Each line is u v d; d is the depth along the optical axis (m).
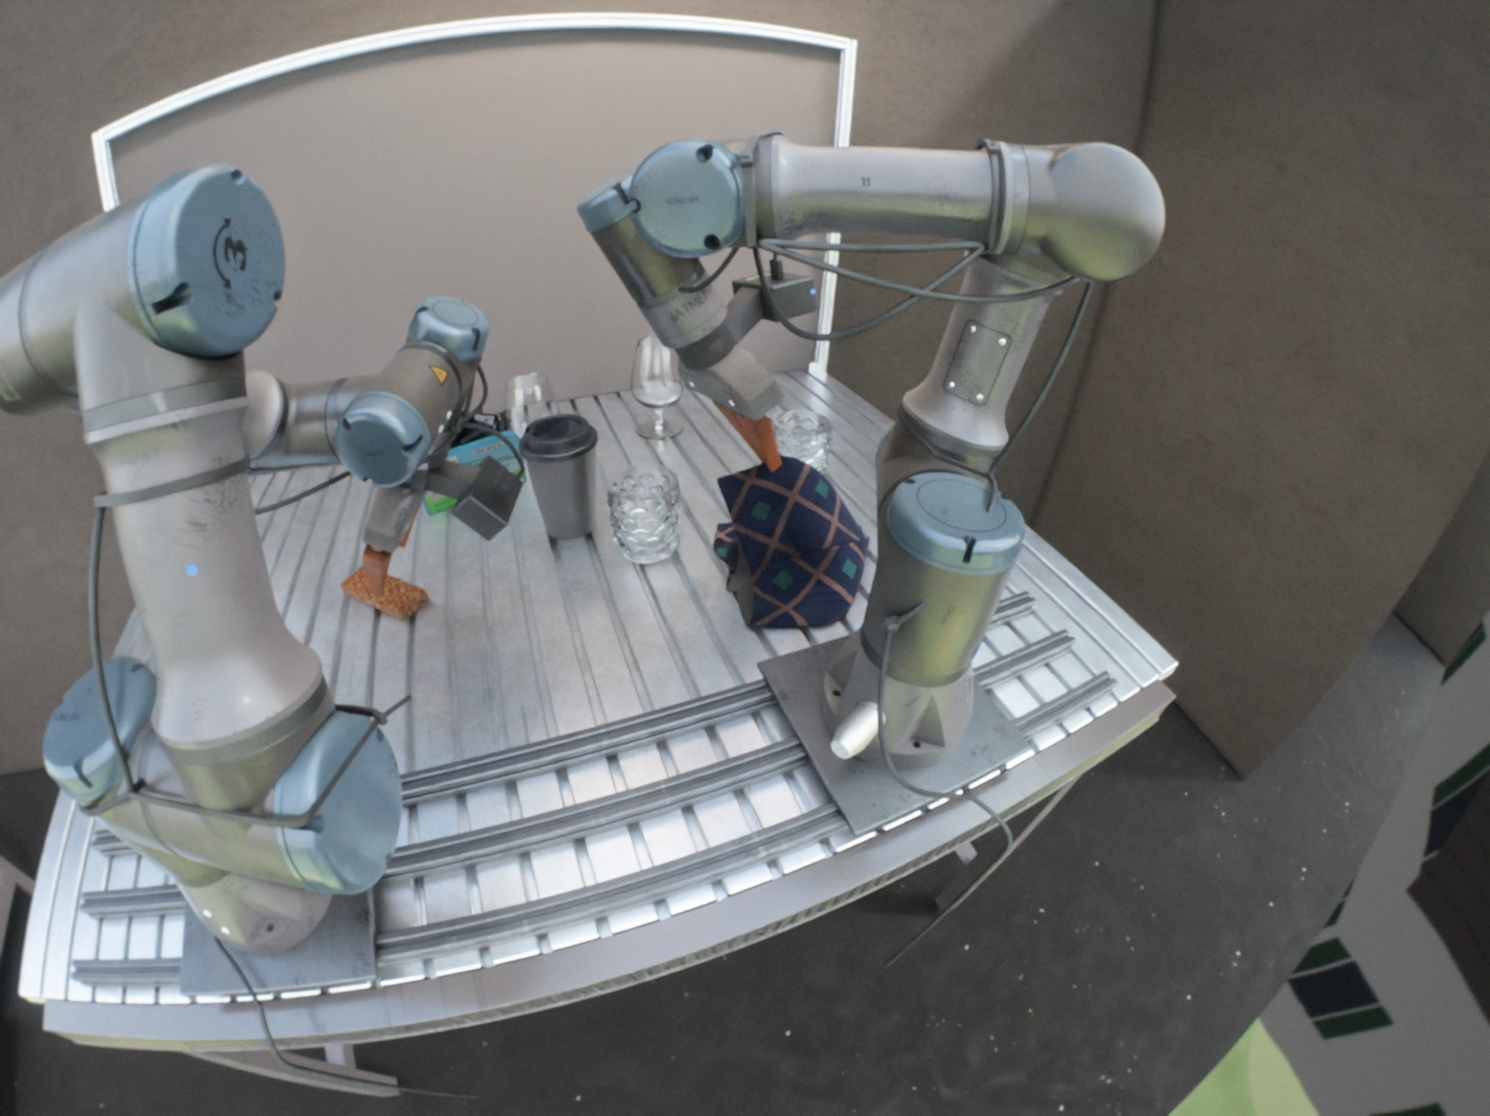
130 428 0.126
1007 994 0.942
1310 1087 4.134
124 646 0.486
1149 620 1.600
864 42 0.851
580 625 0.575
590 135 0.738
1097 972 0.951
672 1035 0.896
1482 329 0.475
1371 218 0.644
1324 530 0.991
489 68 0.610
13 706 0.845
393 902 0.340
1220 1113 5.094
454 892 0.355
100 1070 0.466
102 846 0.284
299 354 0.749
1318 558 1.018
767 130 0.828
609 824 0.404
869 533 0.717
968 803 0.435
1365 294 0.733
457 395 0.385
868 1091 0.810
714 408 0.992
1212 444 1.271
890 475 0.431
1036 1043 0.850
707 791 0.424
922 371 1.433
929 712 0.407
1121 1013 0.867
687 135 0.791
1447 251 0.494
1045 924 1.057
